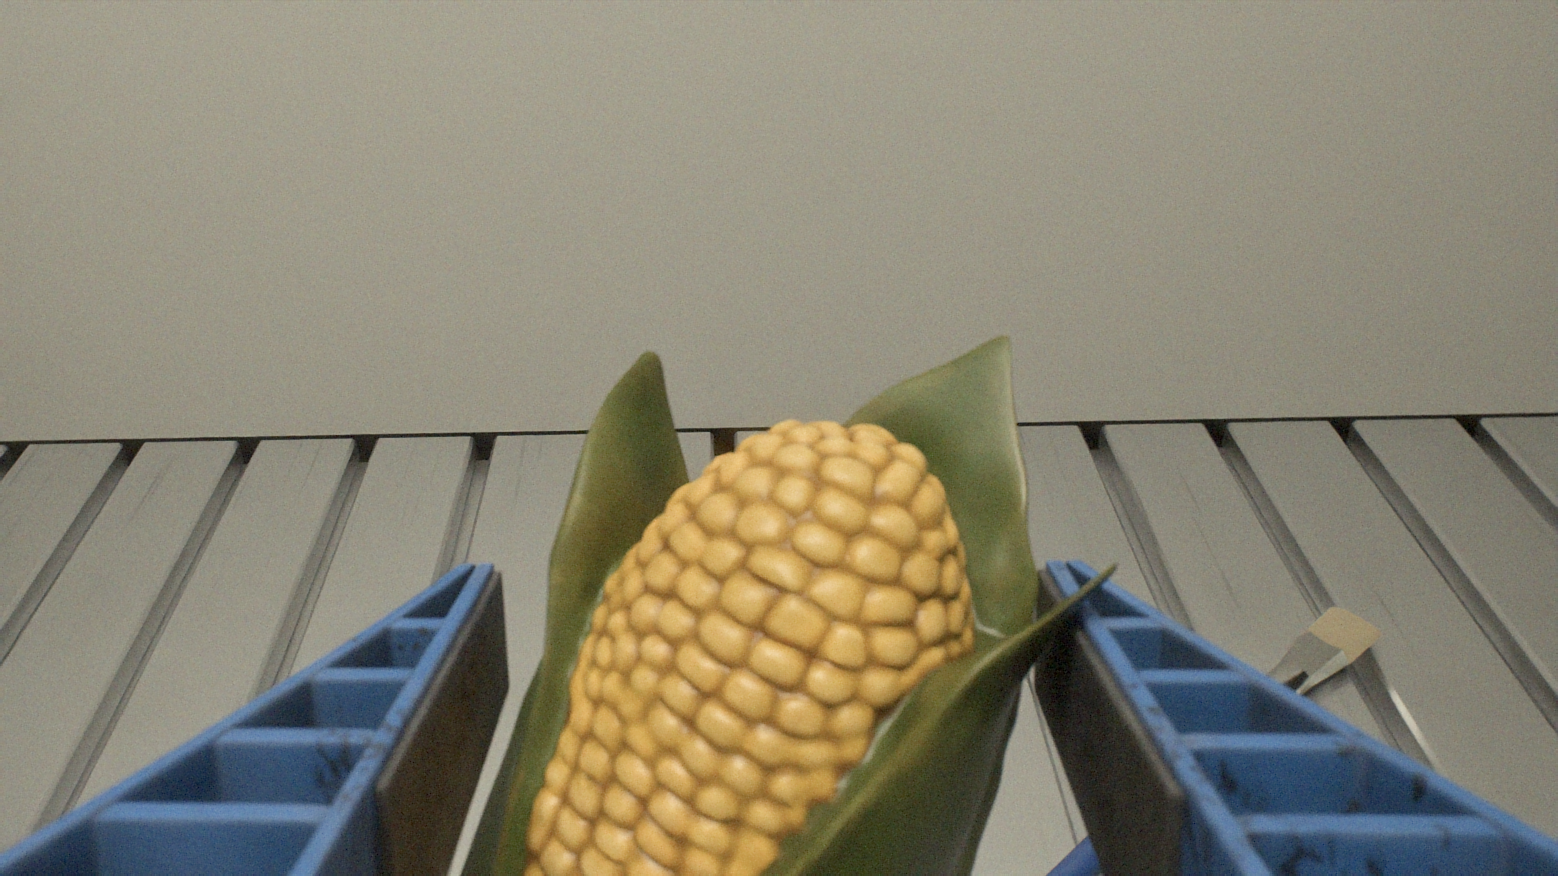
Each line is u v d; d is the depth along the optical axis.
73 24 0.446
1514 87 0.439
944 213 0.470
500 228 0.479
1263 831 0.094
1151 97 0.445
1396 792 0.103
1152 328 0.491
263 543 0.472
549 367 0.509
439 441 0.523
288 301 0.498
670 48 0.442
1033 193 0.465
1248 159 0.455
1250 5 0.428
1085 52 0.438
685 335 0.500
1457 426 0.500
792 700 0.128
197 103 0.459
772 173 0.464
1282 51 0.436
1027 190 0.464
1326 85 0.441
